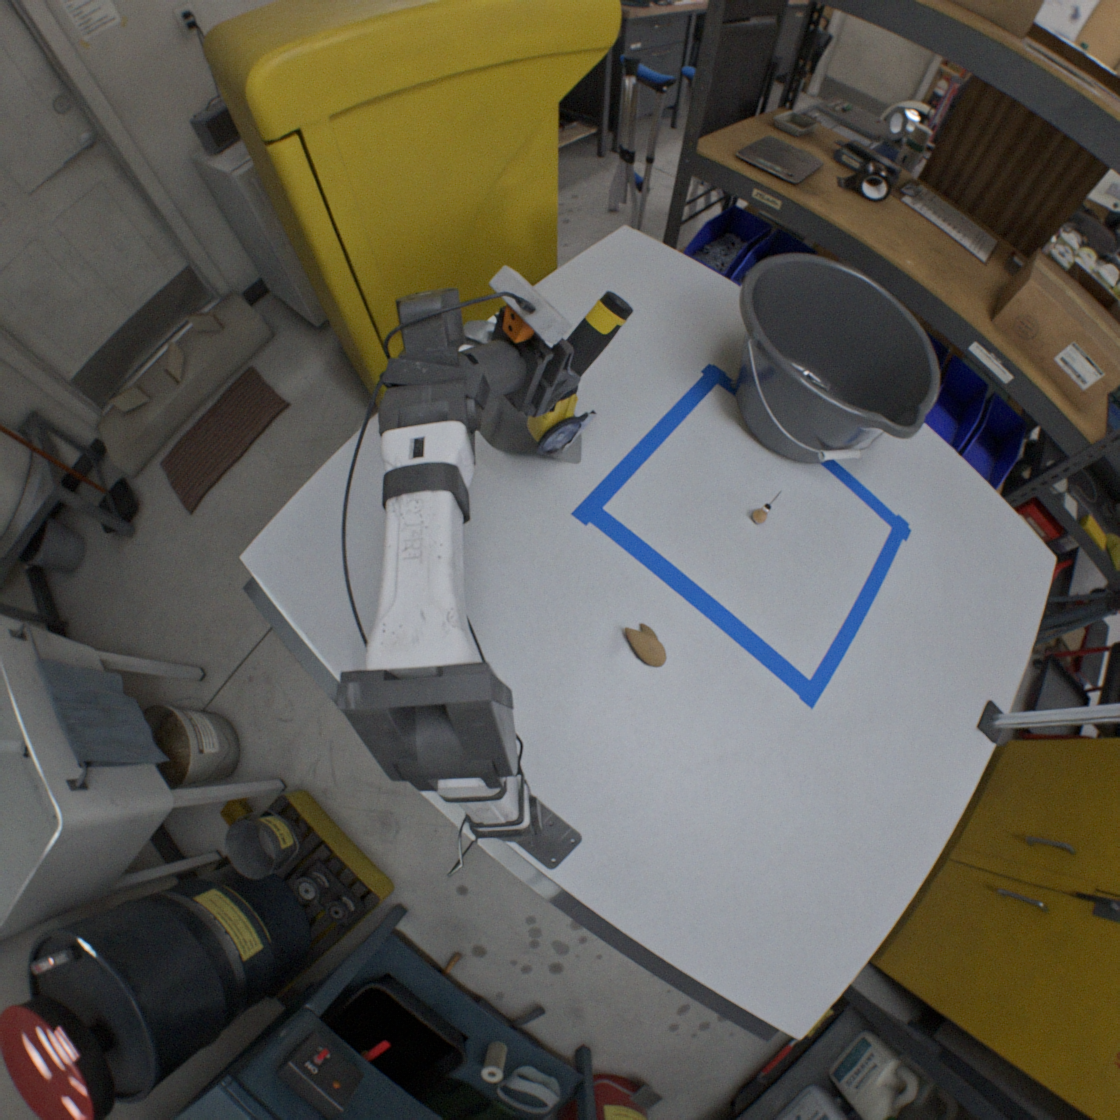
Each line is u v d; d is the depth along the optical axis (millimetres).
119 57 707
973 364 1168
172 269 1493
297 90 444
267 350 1827
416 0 431
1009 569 731
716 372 853
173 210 1273
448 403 355
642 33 1613
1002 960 655
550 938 1171
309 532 767
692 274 940
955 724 649
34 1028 298
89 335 1349
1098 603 924
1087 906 556
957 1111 543
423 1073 869
